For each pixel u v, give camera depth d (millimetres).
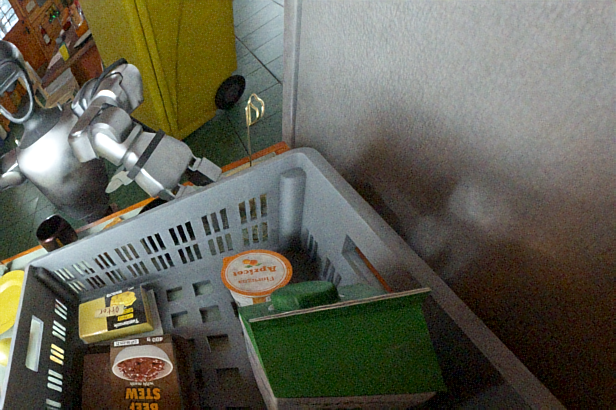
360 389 138
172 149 353
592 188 151
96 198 761
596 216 153
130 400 345
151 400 329
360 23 279
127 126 355
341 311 130
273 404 190
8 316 701
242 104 1772
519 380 127
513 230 196
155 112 1784
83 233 688
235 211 325
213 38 1552
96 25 1826
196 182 378
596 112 142
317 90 392
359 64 296
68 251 424
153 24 1447
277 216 324
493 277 220
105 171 719
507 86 175
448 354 159
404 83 249
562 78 150
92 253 422
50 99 3301
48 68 2866
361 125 322
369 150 321
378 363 131
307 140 466
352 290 154
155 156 348
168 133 1873
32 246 2565
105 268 452
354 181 368
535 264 189
